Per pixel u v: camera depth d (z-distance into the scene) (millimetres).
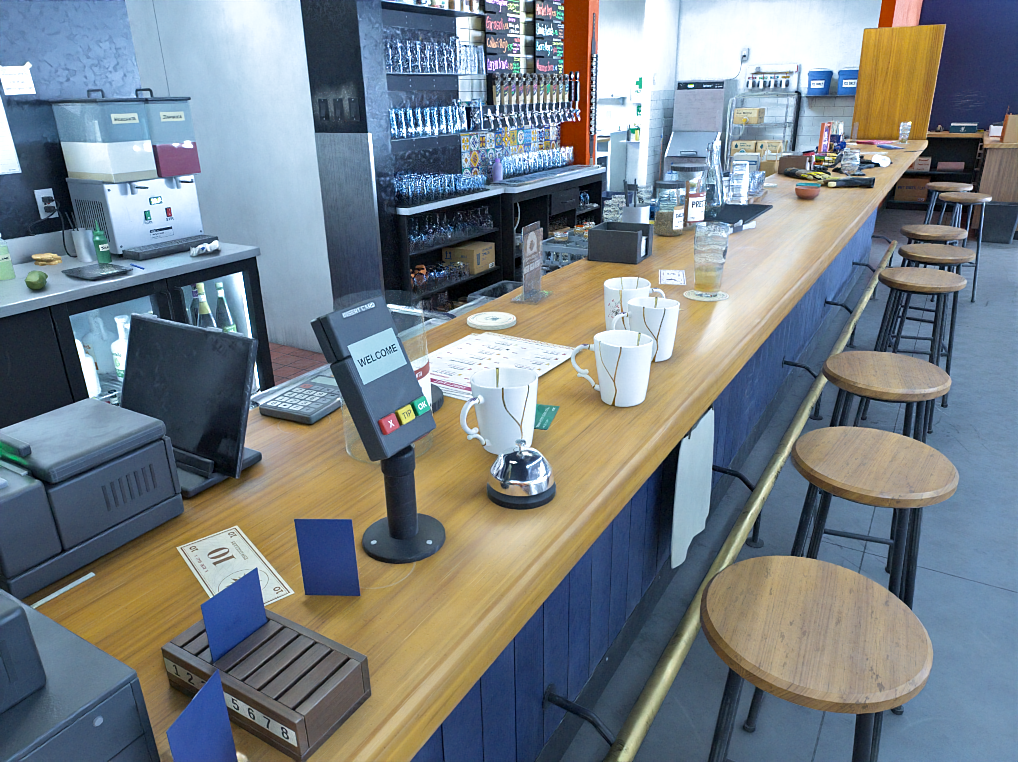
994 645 2107
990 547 2551
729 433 2793
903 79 6016
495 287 3063
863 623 1101
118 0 3105
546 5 5472
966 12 8848
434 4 4218
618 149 11306
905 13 7557
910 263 3687
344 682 551
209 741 494
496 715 1411
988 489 2914
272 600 697
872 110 6236
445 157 4924
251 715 540
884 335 3334
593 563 1733
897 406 3681
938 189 5747
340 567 689
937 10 8986
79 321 3152
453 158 5003
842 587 1181
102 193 2890
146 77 4630
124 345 2887
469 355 1324
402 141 4513
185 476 898
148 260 2949
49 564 716
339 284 4339
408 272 4285
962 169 9016
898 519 1500
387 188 4076
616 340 1142
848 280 5480
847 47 7655
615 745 1542
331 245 4269
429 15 4524
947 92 9201
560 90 5672
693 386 1177
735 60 8250
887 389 1949
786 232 2398
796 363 3533
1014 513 2749
